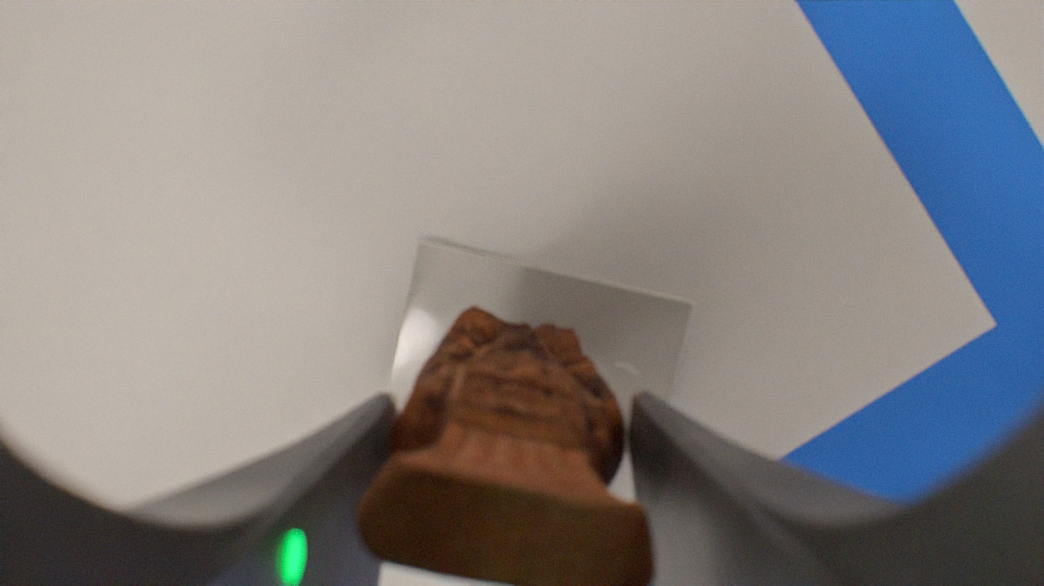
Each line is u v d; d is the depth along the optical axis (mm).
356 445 113
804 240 215
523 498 102
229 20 218
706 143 214
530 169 217
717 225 216
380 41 216
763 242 216
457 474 102
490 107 216
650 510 130
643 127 215
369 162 220
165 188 223
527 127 216
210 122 221
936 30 208
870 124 211
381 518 102
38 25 221
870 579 58
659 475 123
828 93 211
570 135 216
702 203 216
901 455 220
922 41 208
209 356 228
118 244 226
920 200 212
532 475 111
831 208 214
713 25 211
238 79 219
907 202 213
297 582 88
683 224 217
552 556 103
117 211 225
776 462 98
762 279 217
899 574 54
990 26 207
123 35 220
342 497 107
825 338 218
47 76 222
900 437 219
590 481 113
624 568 104
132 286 227
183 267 225
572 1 212
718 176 215
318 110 219
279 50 218
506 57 215
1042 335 214
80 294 228
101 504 50
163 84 220
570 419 131
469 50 215
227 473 93
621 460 148
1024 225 212
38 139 224
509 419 126
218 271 225
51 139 224
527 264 218
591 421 136
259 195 222
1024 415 217
